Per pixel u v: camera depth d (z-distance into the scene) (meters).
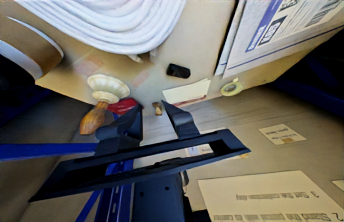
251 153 0.245
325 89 0.231
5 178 0.354
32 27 0.085
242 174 0.225
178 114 0.069
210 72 0.191
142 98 0.238
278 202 0.181
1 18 0.067
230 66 0.170
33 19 0.083
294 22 0.115
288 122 0.263
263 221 0.173
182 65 0.161
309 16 0.112
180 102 0.294
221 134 0.060
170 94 0.239
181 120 0.066
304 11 0.106
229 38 0.125
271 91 0.343
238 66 0.173
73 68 0.132
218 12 0.102
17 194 0.362
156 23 0.074
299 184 0.187
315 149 0.212
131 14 0.068
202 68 0.176
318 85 0.239
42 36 0.088
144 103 0.265
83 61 0.125
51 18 0.062
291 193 0.183
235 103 0.361
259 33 0.120
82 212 0.155
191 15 0.100
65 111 0.630
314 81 0.242
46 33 0.093
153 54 0.124
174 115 0.069
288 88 0.252
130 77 0.166
